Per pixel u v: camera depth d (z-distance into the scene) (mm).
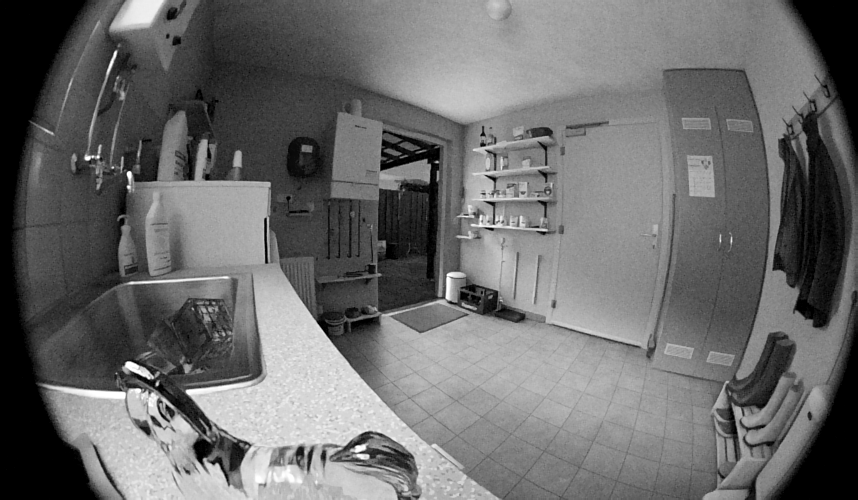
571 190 2200
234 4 699
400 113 2504
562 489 613
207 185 571
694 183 1122
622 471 603
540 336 2138
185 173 709
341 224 2208
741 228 853
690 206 1164
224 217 625
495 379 1508
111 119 217
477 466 810
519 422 1083
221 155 1402
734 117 767
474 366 1678
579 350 1811
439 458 129
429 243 4135
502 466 798
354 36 1335
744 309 806
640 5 673
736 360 787
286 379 193
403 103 2512
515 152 2643
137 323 296
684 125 1108
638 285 1738
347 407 173
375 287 2520
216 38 917
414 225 6842
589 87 1772
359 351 1803
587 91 1850
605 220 1965
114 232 327
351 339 1986
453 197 3186
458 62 1717
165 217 427
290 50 1355
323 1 934
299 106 1778
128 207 366
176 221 505
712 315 1014
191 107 733
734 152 832
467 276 3268
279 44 1246
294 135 1800
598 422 970
